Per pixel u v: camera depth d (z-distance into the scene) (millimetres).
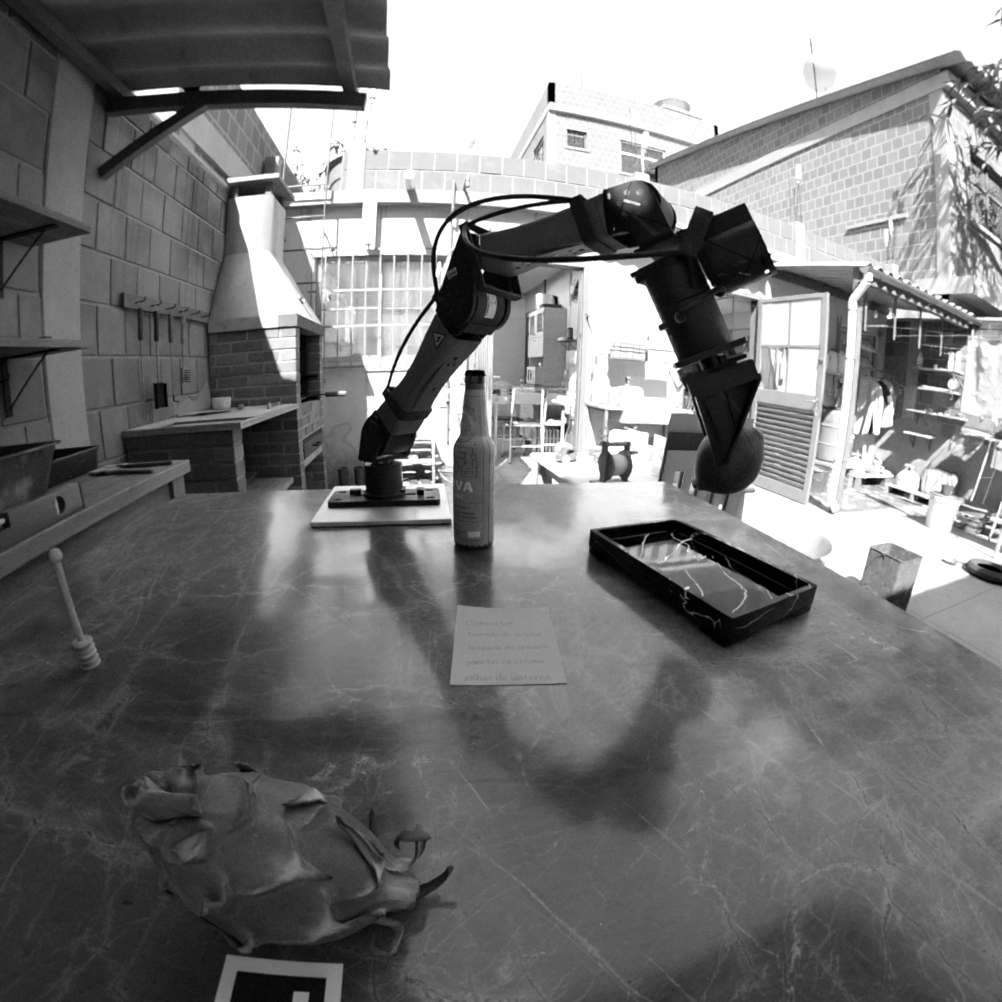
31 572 509
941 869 132
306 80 1114
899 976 94
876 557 1861
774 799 206
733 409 394
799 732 257
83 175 930
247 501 766
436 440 4009
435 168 3252
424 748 261
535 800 224
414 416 665
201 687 287
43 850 129
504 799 224
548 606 450
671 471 1299
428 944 138
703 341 392
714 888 159
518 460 5478
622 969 126
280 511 716
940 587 2084
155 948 108
